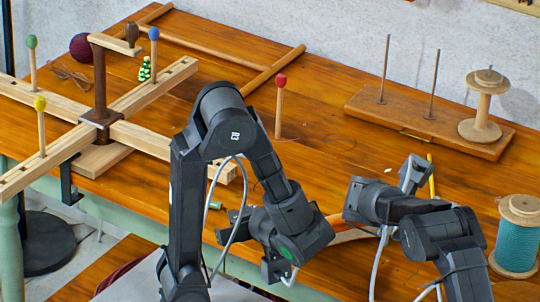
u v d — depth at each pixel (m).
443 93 2.439
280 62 2.466
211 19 2.683
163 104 2.338
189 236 1.641
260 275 2.053
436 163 2.211
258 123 1.568
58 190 2.245
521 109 2.356
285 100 2.375
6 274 2.452
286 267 1.844
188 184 1.593
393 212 1.676
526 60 2.300
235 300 1.889
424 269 1.943
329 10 2.499
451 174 2.183
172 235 1.658
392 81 2.463
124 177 2.120
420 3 2.372
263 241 1.797
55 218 3.203
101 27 2.880
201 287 1.670
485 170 2.200
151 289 1.900
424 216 1.576
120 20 2.836
